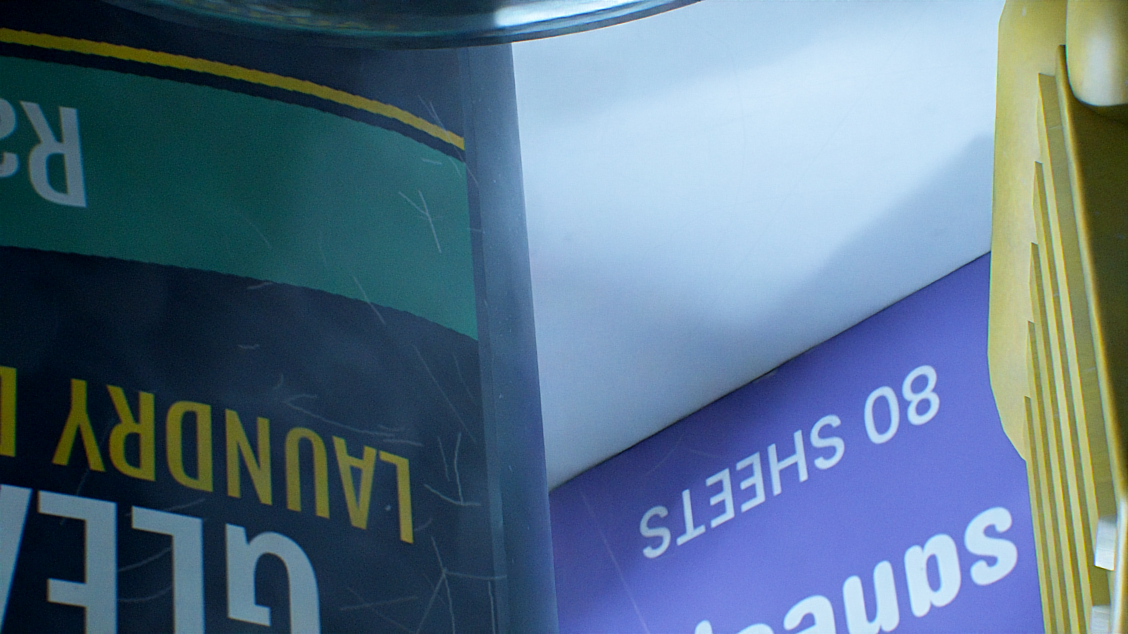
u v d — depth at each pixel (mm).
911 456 471
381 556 322
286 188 338
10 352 310
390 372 335
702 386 501
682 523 500
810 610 474
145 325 319
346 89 351
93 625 299
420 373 338
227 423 318
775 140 446
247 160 337
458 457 337
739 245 468
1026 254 151
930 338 476
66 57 332
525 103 434
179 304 323
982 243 473
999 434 460
